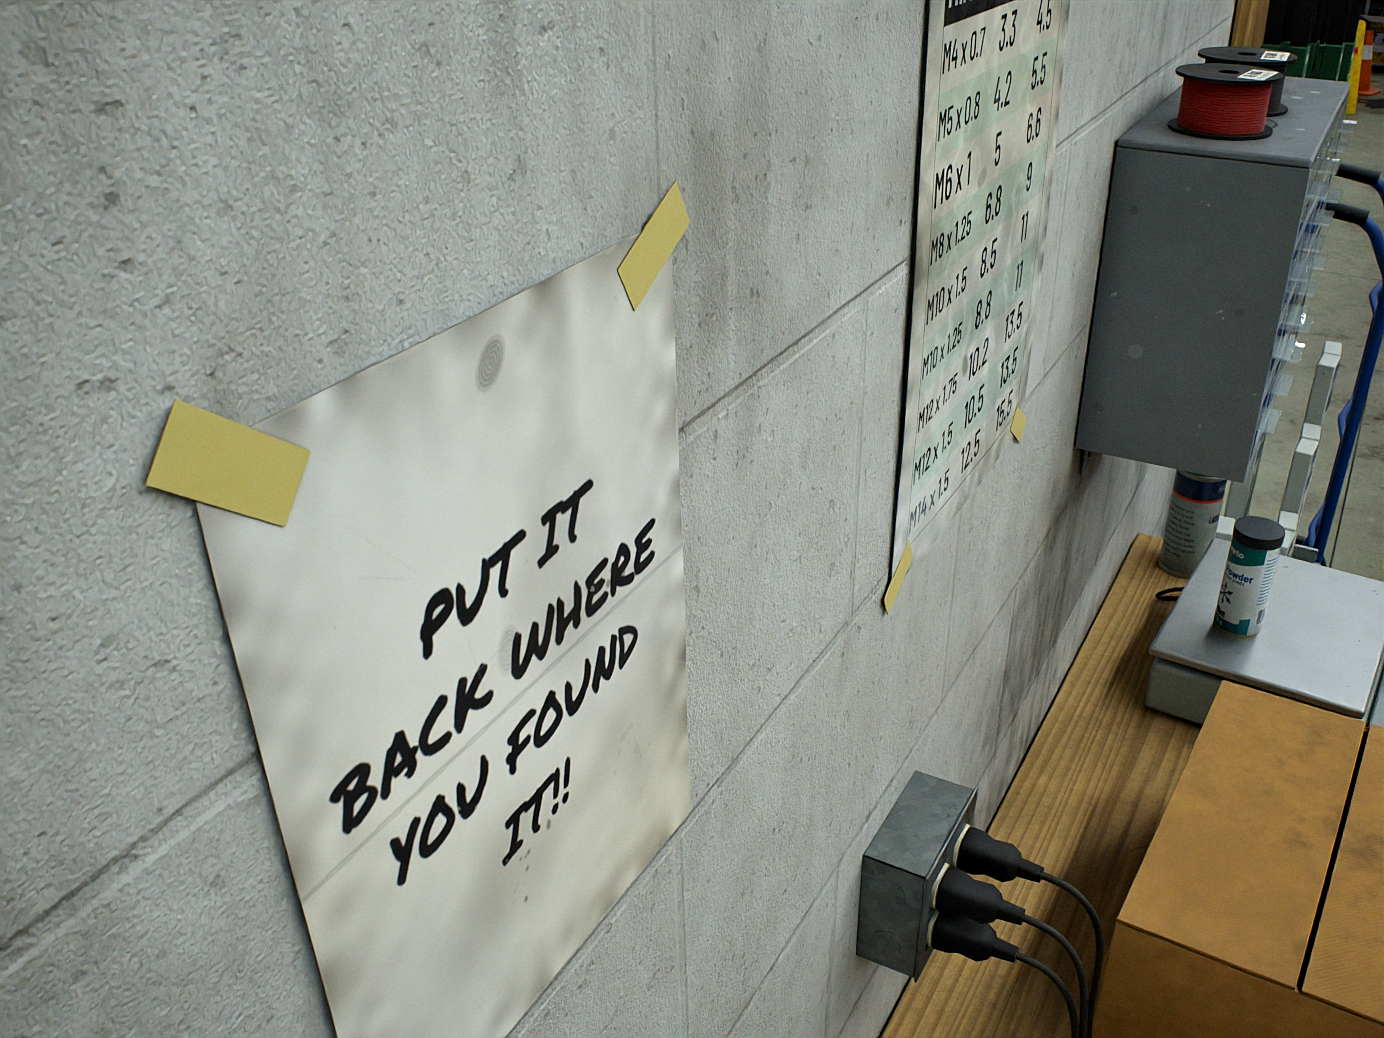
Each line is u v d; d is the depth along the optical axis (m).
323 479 0.319
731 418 0.526
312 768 0.340
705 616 0.550
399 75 0.311
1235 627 1.393
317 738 0.339
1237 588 1.372
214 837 0.316
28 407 0.243
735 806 0.637
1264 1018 0.907
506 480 0.389
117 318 0.256
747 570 0.579
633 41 0.397
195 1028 0.325
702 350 0.489
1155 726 1.416
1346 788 1.063
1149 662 1.523
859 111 0.569
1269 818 1.034
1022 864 0.904
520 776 0.437
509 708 0.421
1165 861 0.994
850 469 0.669
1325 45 1.646
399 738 0.372
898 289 0.670
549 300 0.387
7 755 0.257
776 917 0.740
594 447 0.431
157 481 0.272
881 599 0.774
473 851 0.422
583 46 0.375
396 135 0.315
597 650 0.466
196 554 0.290
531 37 0.352
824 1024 0.900
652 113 0.417
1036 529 1.150
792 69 0.500
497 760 0.422
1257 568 1.351
